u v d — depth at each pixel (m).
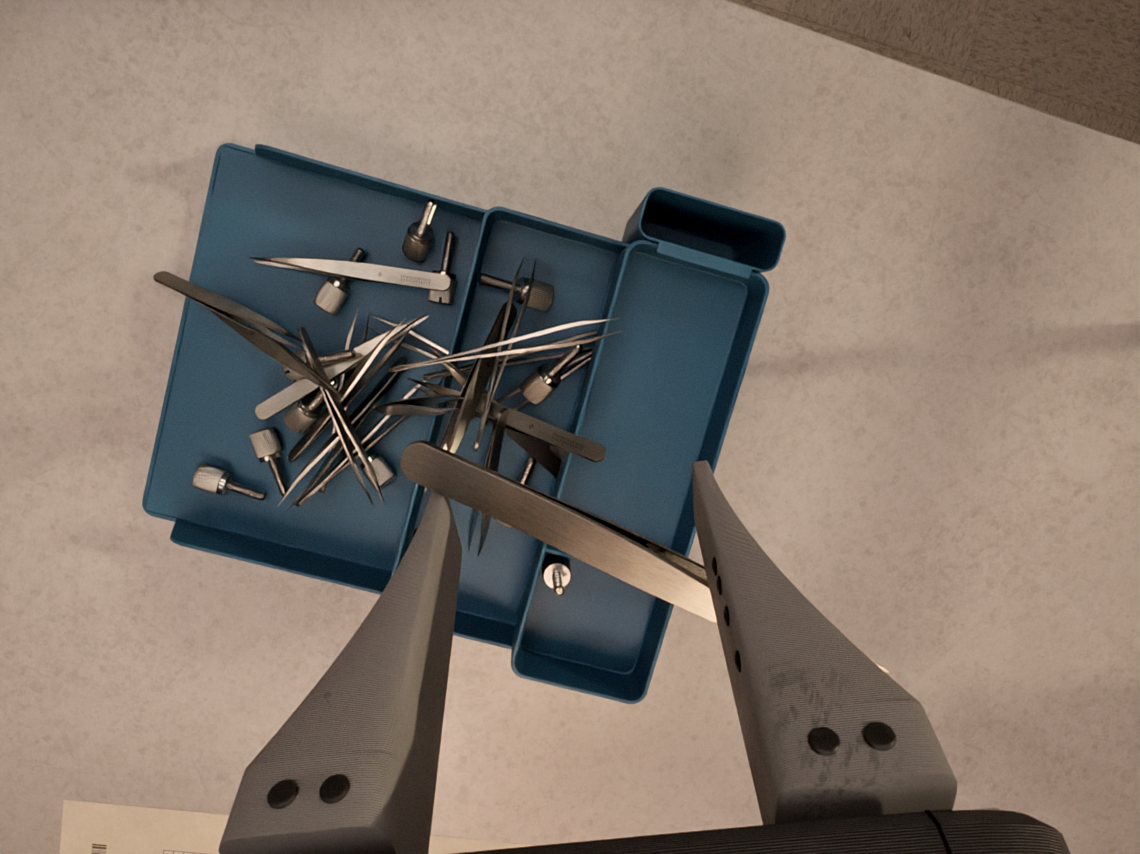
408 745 0.134
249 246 0.510
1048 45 1.347
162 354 0.522
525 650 0.475
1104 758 0.592
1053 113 1.363
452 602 0.179
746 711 0.137
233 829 0.119
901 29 1.333
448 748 0.569
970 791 0.591
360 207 0.509
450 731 0.567
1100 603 0.575
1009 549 0.566
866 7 1.326
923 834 0.104
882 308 0.538
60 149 0.502
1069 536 0.566
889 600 0.568
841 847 0.104
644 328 0.452
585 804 0.580
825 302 0.536
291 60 0.500
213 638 0.550
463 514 0.498
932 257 0.535
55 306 0.515
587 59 0.508
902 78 0.518
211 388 0.521
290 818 0.119
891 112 0.520
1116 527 0.567
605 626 0.476
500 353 0.415
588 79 0.509
